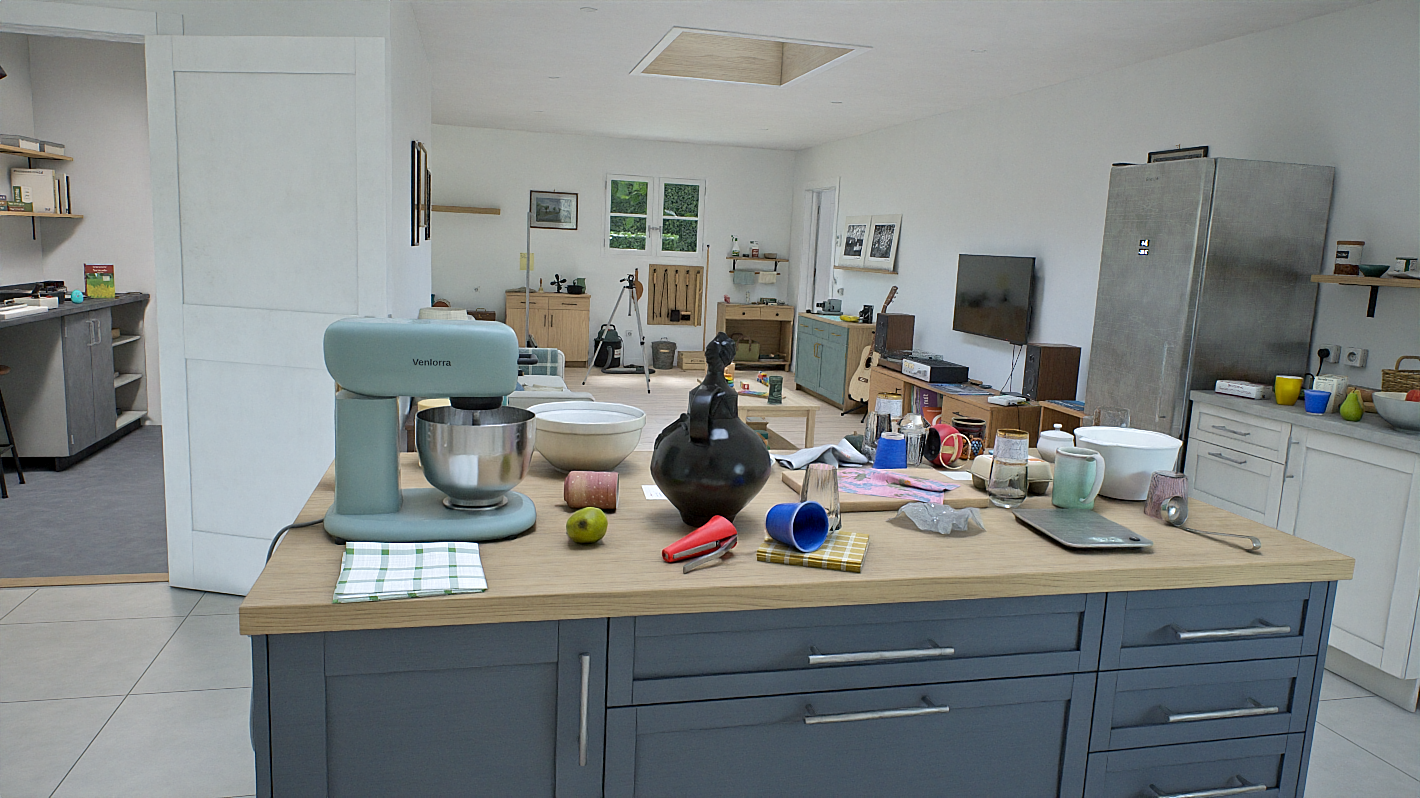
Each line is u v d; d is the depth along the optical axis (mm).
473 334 1525
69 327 5100
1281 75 4238
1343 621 3248
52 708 2700
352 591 1279
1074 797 1631
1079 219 5656
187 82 3304
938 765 1562
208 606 3464
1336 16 3968
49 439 5113
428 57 6019
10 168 5681
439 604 1290
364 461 1521
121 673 2926
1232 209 3843
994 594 1501
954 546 1628
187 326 3437
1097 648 1591
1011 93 6314
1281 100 4237
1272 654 1685
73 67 5972
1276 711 1652
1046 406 5229
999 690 1557
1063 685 1587
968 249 6935
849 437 2301
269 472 3468
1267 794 1737
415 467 1992
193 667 2987
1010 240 6388
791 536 1485
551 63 6023
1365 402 3572
